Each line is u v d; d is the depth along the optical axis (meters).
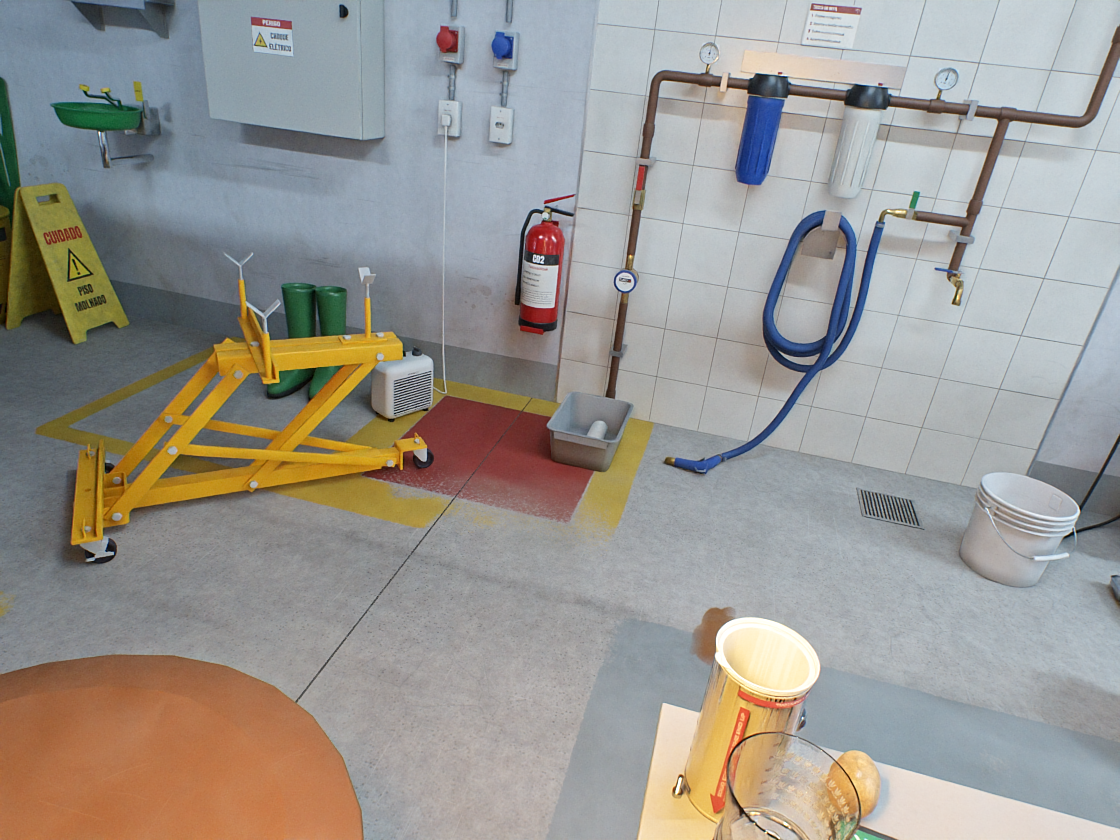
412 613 1.826
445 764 1.450
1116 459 2.569
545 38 2.483
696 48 2.380
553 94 2.550
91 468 2.077
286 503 2.195
